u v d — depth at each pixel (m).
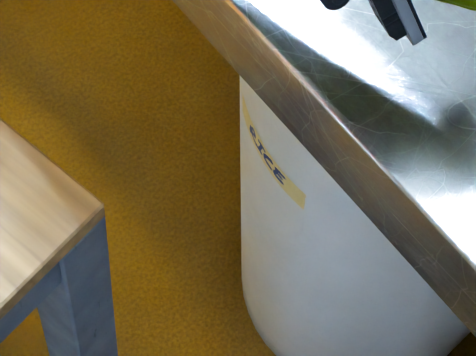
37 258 0.657
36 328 1.576
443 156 0.543
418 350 1.384
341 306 1.264
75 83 1.744
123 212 1.658
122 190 1.673
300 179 1.062
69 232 0.665
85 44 1.775
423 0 0.580
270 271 1.339
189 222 1.658
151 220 1.656
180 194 1.676
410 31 0.496
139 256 1.631
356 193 0.576
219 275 1.626
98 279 0.753
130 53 1.773
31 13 1.792
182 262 1.631
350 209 1.038
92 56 1.766
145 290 1.610
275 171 1.103
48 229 0.665
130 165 1.691
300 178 1.060
